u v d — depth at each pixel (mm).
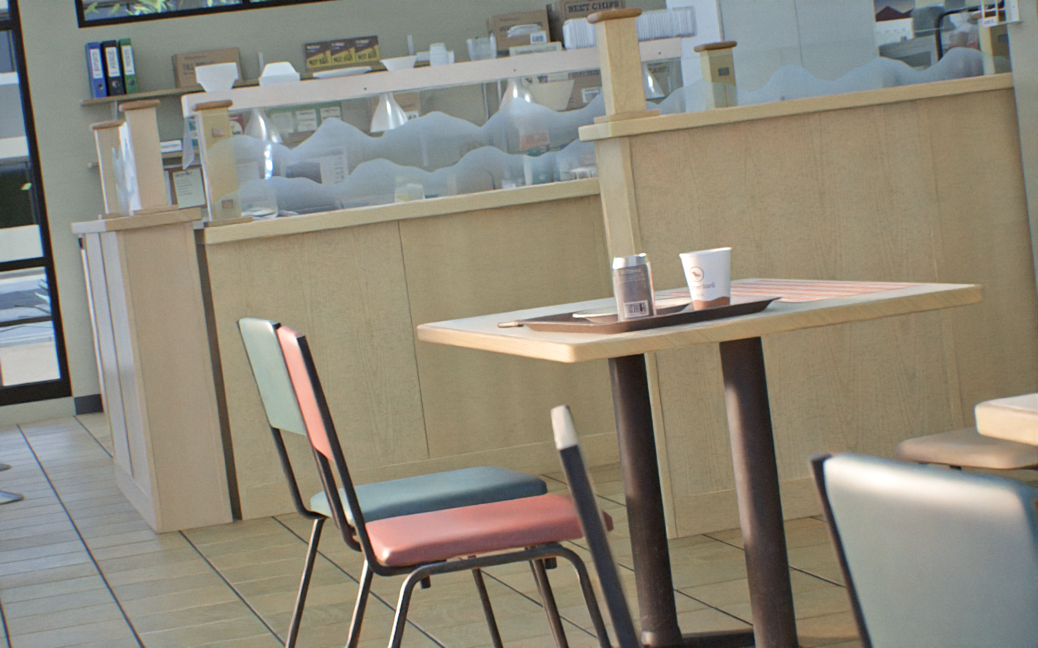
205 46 14346
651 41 10486
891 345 7155
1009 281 7227
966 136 7181
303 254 8638
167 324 8540
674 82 10554
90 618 6921
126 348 8822
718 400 7048
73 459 11619
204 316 8564
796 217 7078
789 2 12578
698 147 7007
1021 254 7232
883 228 7136
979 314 7210
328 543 7801
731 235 7038
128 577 7612
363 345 8695
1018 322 7238
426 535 4427
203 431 8580
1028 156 7110
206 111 8639
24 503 10023
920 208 7159
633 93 7046
